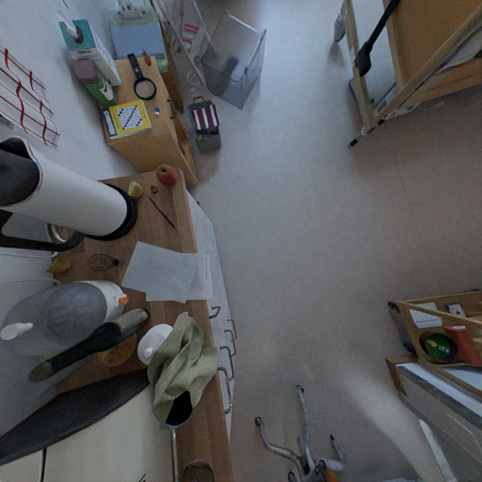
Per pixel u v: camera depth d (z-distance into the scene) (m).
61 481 0.338
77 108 0.771
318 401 1.261
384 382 1.272
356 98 1.495
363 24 1.573
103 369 0.490
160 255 0.520
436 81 1.059
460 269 1.351
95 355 0.494
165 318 0.501
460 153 1.445
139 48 1.166
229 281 1.357
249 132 1.494
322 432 1.243
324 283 1.347
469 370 1.141
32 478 0.335
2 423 0.409
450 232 1.380
